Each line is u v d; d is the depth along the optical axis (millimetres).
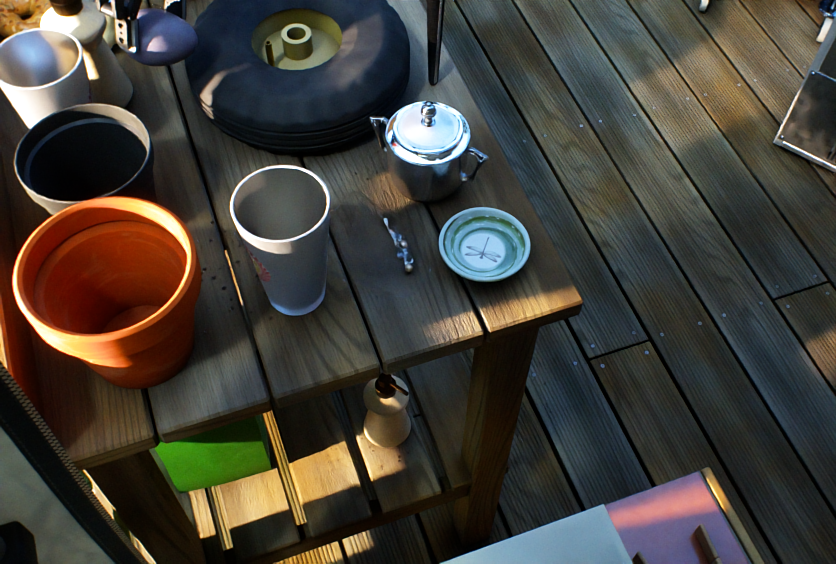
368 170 1050
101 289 898
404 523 1711
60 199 971
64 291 856
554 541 840
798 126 2150
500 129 2253
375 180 1042
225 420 893
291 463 1429
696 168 2200
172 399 888
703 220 2115
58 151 950
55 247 841
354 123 1023
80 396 887
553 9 2497
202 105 1044
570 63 2385
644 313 1974
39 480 615
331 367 911
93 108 937
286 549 1373
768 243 2084
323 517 1383
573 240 2075
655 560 961
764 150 2238
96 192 1012
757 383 1888
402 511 1440
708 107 2312
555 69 2384
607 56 2413
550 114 2285
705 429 1830
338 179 1041
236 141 1069
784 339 1947
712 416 1845
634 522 982
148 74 1124
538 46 2416
